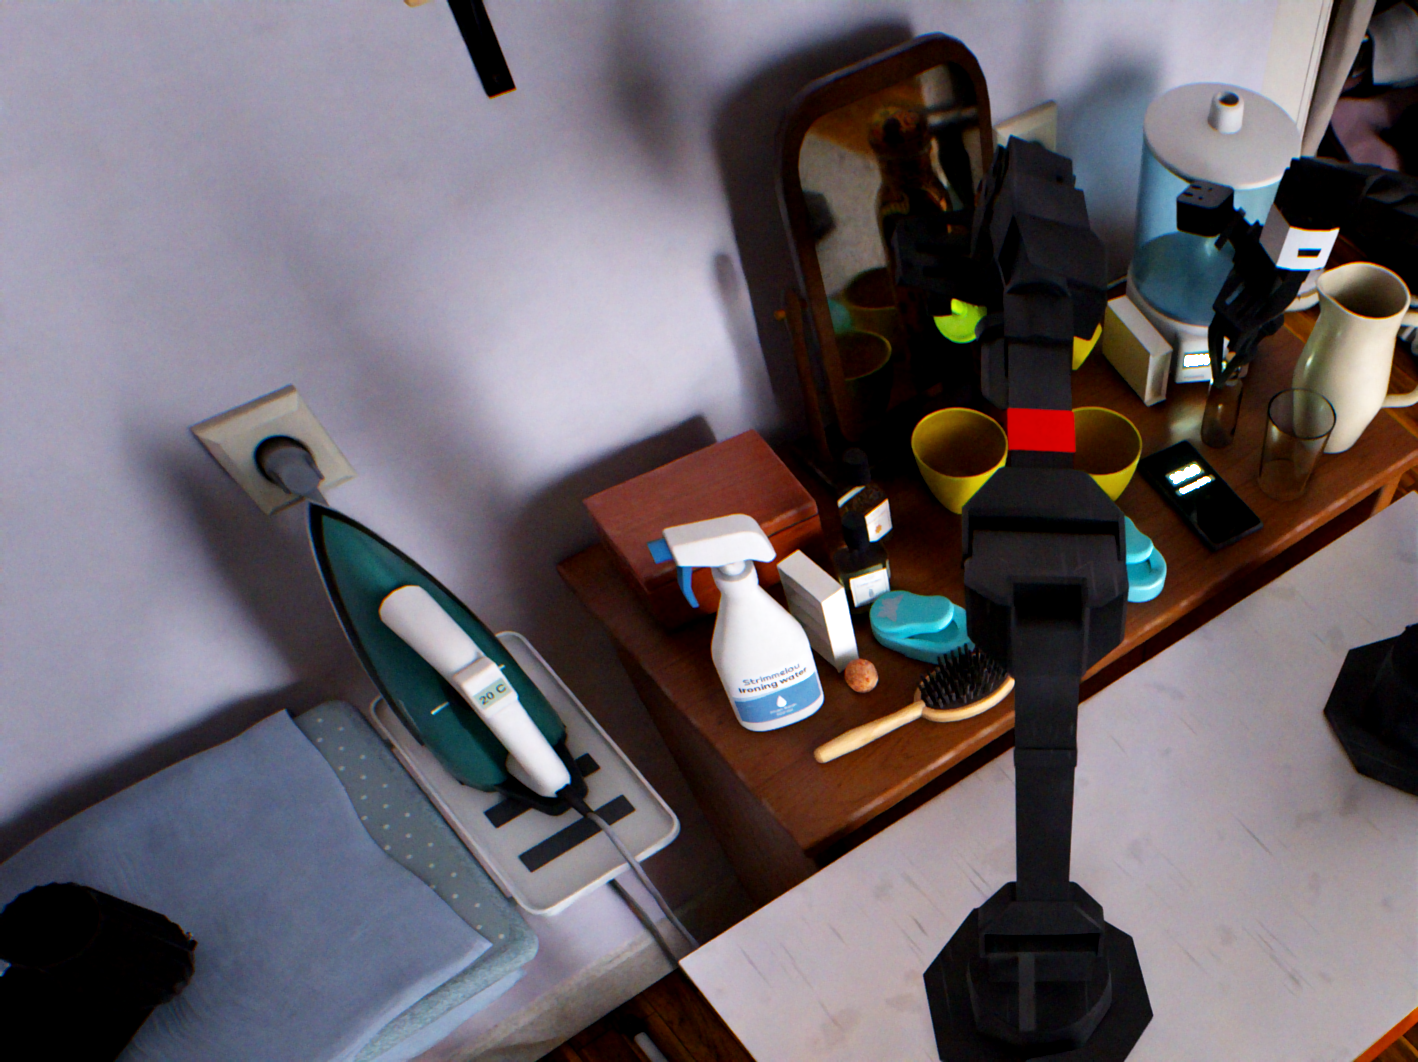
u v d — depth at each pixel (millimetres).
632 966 1741
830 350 1013
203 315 757
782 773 1007
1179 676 1117
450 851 936
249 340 785
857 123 886
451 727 883
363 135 742
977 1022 922
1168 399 1227
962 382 1150
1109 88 1118
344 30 696
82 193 671
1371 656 1139
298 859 919
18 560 791
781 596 1078
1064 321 667
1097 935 849
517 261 865
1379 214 865
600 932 1636
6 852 945
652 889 985
